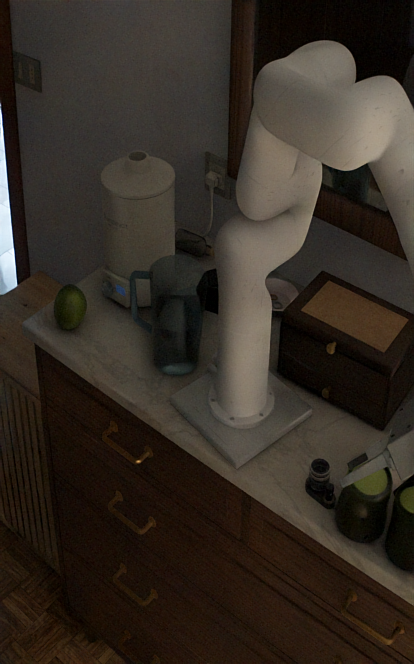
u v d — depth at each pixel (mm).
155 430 1548
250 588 1526
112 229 1662
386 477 1273
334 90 1003
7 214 3863
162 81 1896
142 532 1643
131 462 1646
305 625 1456
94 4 1949
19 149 2365
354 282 1740
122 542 1789
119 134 2060
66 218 2337
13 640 2186
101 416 1648
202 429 1459
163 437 1539
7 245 3660
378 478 1271
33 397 2066
